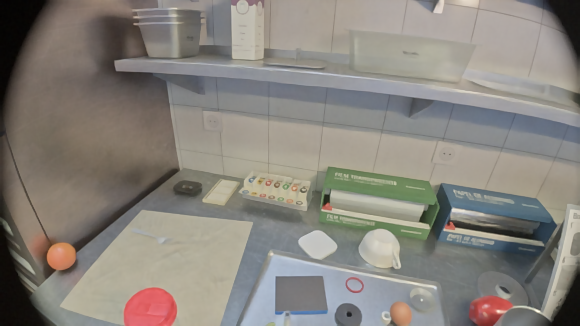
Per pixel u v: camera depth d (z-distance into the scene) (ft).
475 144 2.667
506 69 2.276
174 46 2.276
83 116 2.154
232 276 2.138
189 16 2.248
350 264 2.331
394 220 2.677
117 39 2.341
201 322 1.753
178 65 2.108
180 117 3.374
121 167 2.697
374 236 2.361
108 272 2.036
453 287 2.121
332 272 2.234
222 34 2.767
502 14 2.078
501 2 2.035
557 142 2.421
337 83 1.889
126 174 2.783
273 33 2.648
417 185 2.773
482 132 2.594
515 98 1.667
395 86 1.805
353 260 2.375
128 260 2.178
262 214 2.897
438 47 2.353
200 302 1.895
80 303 1.737
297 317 1.844
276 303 1.892
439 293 2.041
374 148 2.957
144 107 2.889
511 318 1.463
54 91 1.838
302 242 2.497
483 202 2.531
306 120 2.994
